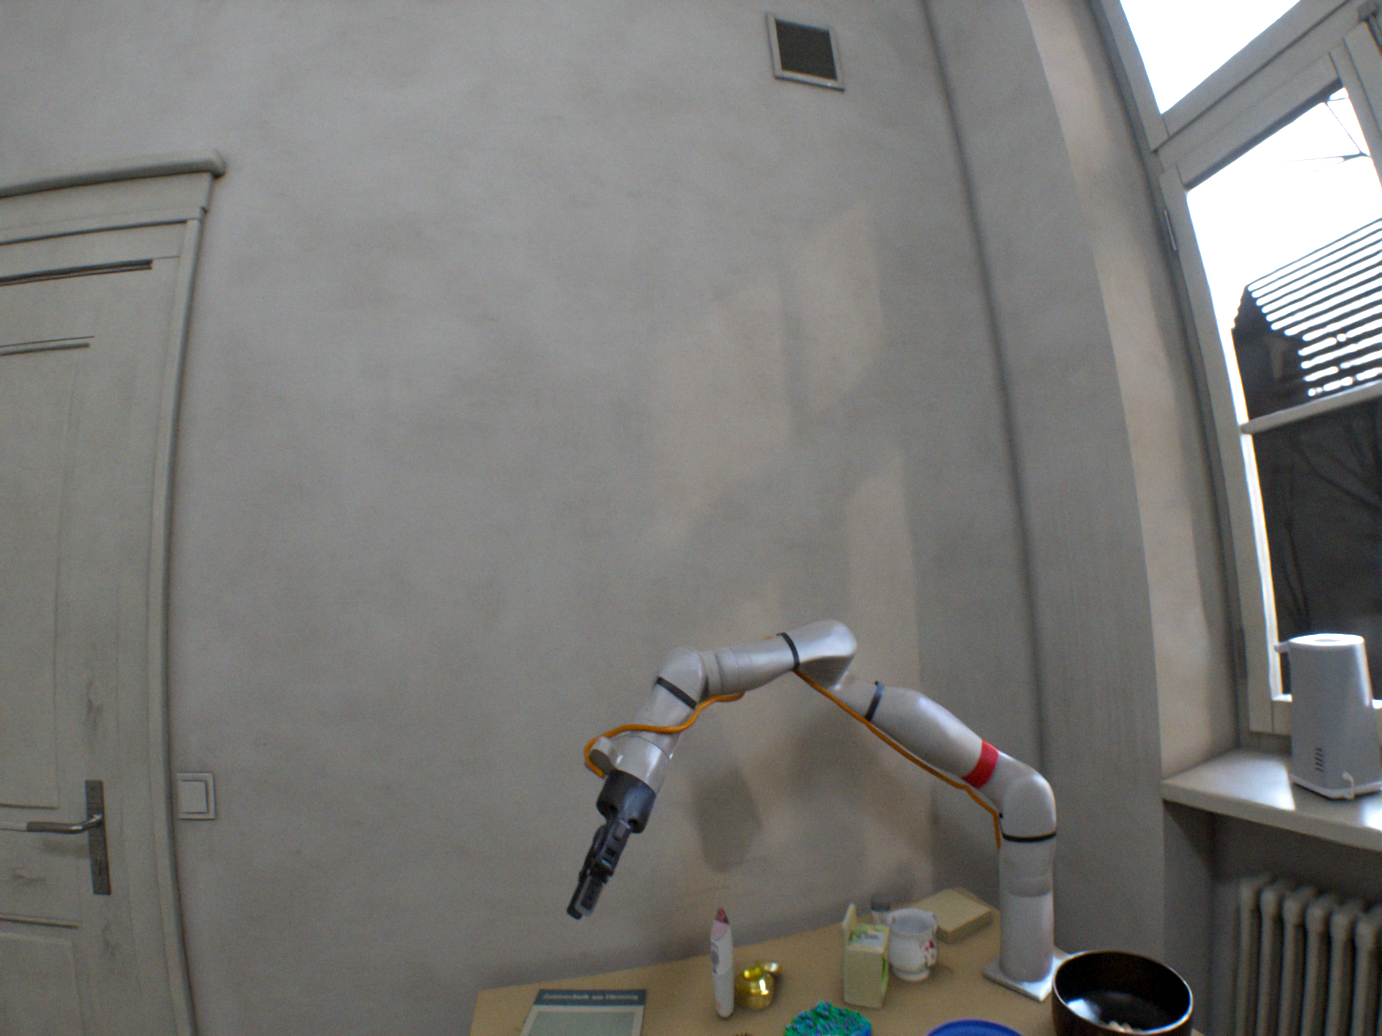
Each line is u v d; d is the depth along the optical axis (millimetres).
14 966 770
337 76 1170
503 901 1027
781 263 1351
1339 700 724
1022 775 871
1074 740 1232
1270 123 910
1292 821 724
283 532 1028
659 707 798
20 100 975
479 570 1105
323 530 1047
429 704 1050
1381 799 660
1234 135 992
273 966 908
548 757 1085
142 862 863
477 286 1180
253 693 976
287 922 929
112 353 983
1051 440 1302
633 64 1343
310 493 1050
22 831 819
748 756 1172
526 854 1050
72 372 962
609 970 1050
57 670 892
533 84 1275
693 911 1103
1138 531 1071
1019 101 1302
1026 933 828
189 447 1003
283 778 967
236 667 974
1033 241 1313
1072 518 1246
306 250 1106
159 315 1002
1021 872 845
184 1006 832
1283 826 739
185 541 980
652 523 1195
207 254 1055
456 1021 971
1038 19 1241
